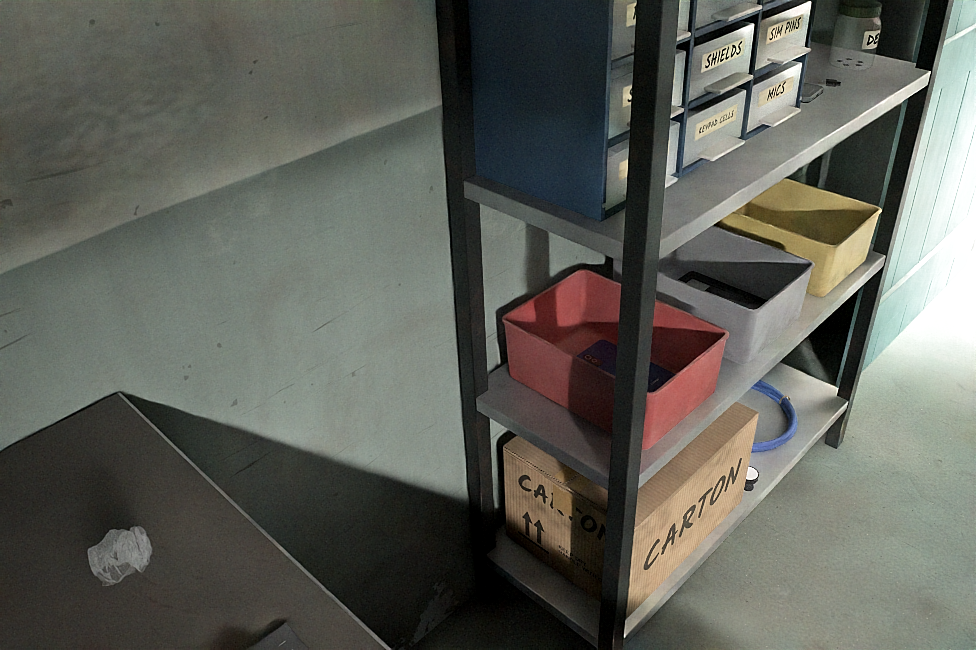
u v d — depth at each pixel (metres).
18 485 0.761
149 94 0.781
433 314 1.198
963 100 1.843
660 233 0.921
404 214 1.082
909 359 2.134
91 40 0.724
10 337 0.771
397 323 1.151
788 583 1.578
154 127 0.797
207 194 0.866
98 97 0.748
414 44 0.988
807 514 1.718
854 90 1.319
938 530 1.665
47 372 0.811
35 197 0.741
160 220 0.839
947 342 2.188
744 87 1.118
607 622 1.290
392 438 1.236
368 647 0.610
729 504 1.523
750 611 1.530
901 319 2.160
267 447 1.062
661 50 0.792
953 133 1.882
